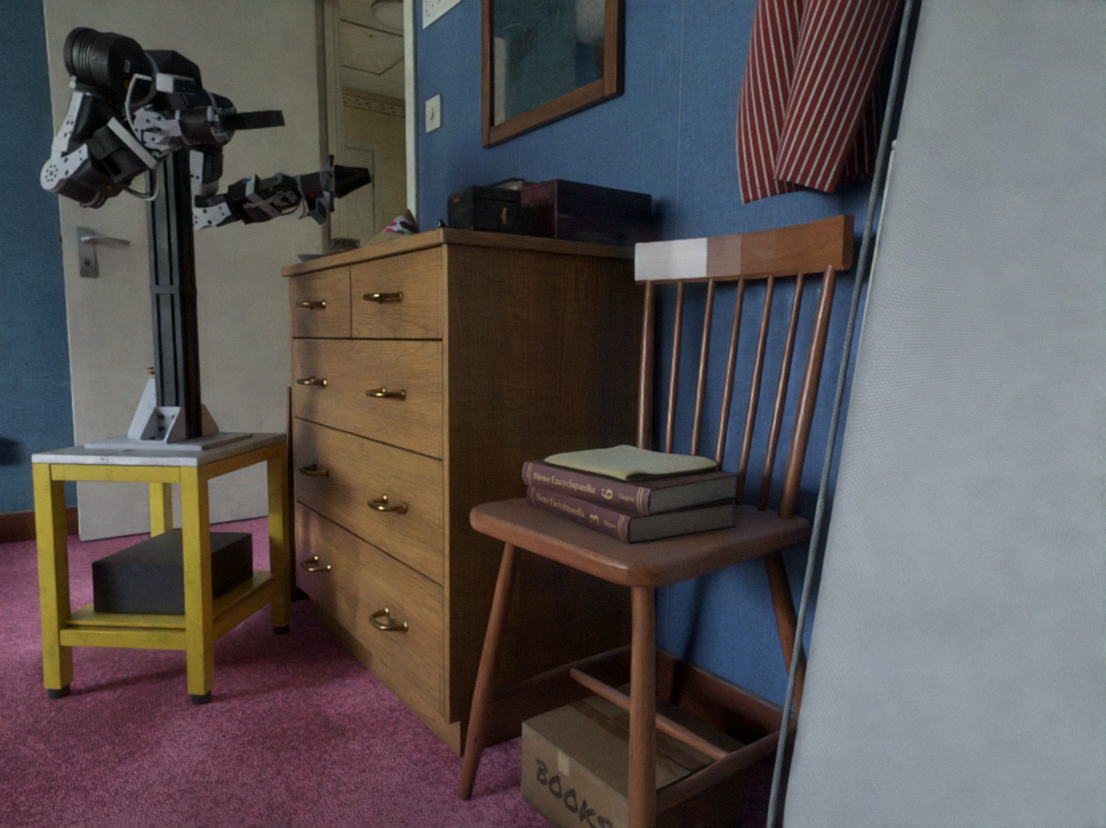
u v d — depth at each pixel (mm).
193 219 1698
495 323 1189
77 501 2641
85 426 2497
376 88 5167
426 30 2117
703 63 1292
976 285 744
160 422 1529
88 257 2460
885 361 807
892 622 760
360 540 1490
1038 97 726
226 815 1105
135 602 1478
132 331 2555
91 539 2536
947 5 817
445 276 1137
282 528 1723
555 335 1259
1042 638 655
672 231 1371
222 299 2717
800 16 1008
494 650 1099
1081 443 654
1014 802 654
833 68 951
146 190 1489
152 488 1743
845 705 788
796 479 1026
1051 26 727
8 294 2482
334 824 1081
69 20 2386
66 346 2583
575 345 1285
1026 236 714
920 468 760
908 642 744
